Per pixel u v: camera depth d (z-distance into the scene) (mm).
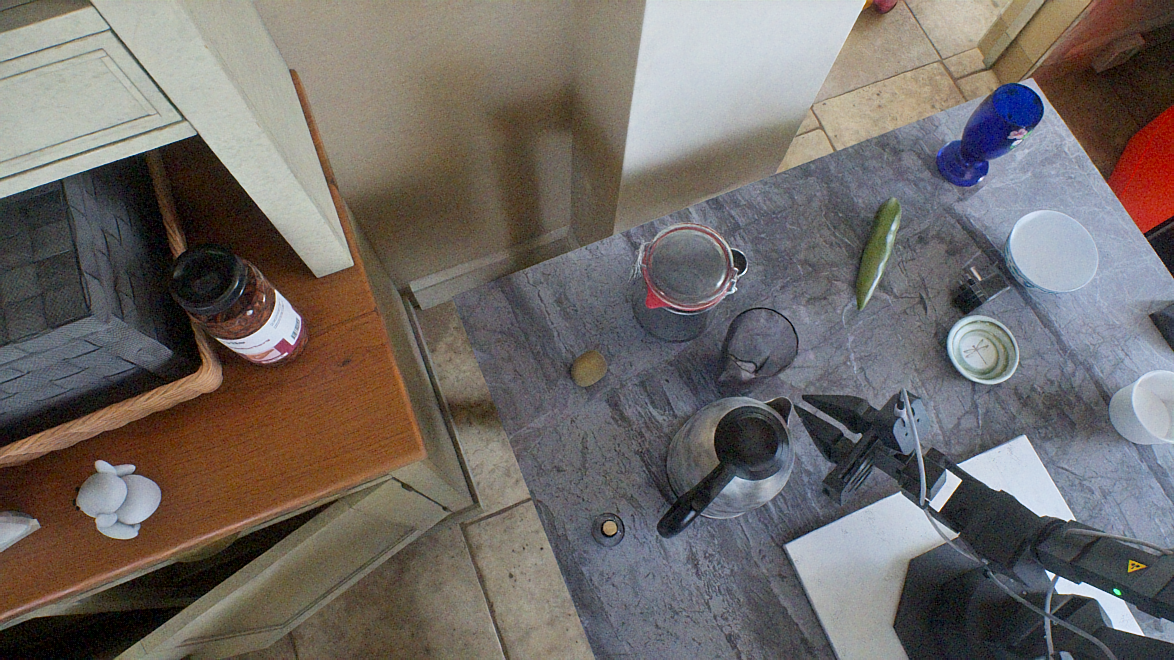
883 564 922
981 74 2059
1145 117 2027
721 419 787
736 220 1077
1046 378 1013
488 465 1702
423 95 1118
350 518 1041
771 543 939
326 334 850
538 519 1667
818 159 1111
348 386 832
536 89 1213
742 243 1066
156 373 746
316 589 1337
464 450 1711
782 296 1042
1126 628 904
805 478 965
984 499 748
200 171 911
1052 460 979
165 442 808
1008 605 832
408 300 1735
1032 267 1053
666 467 955
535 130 1320
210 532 781
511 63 1129
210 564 1254
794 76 1081
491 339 1015
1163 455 984
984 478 957
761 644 903
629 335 1020
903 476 800
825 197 1092
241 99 569
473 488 1586
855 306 1040
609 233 1378
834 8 958
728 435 773
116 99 524
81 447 805
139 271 753
